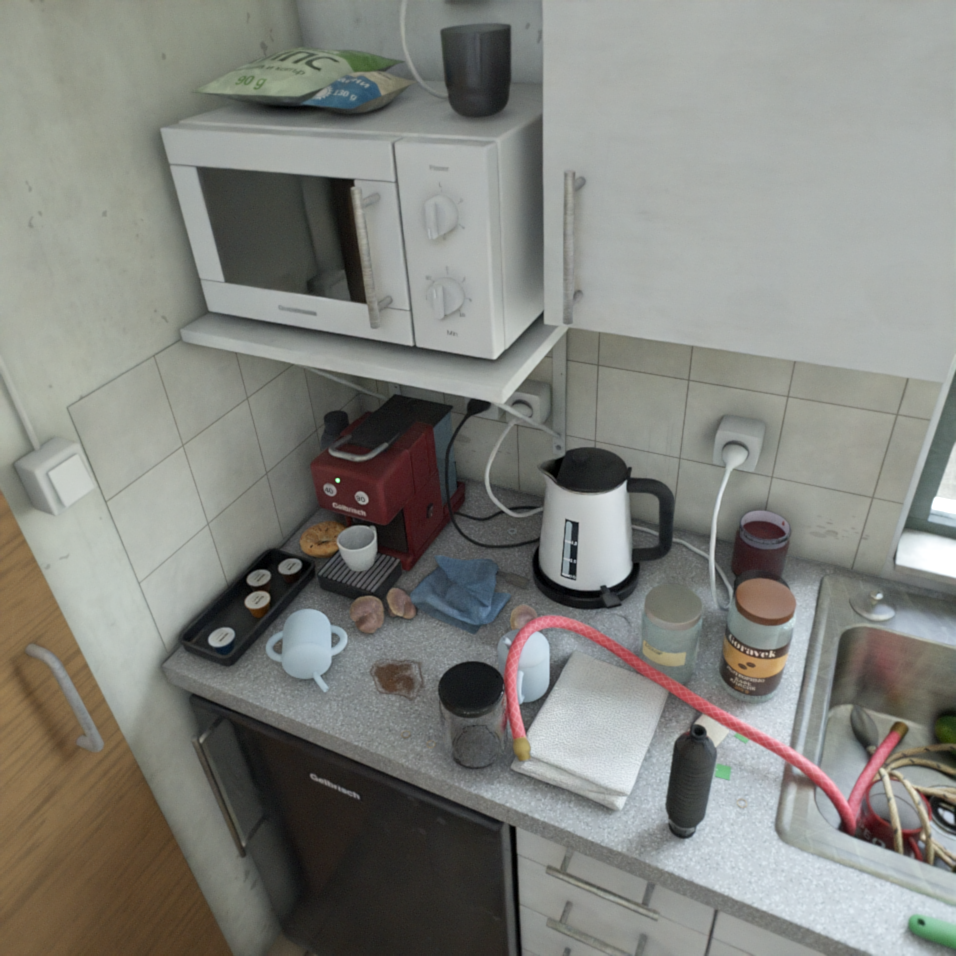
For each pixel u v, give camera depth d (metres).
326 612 1.309
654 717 1.086
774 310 0.840
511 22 1.087
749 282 0.835
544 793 1.021
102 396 1.036
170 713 1.291
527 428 1.457
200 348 1.175
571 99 0.813
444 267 0.916
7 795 0.991
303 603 1.330
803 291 0.816
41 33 0.866
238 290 1.079
